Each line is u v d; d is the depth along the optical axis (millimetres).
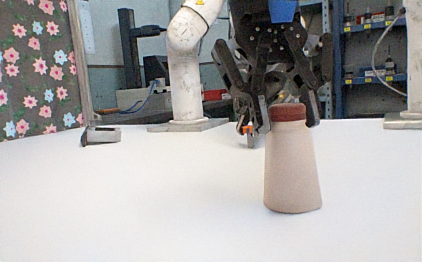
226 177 525
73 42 1443
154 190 490
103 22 2700
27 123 1296
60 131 1383
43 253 328
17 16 1264
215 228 347
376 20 2614
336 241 302
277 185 372
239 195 439
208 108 2638
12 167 744
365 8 2736
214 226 352
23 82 1281
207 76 3414
